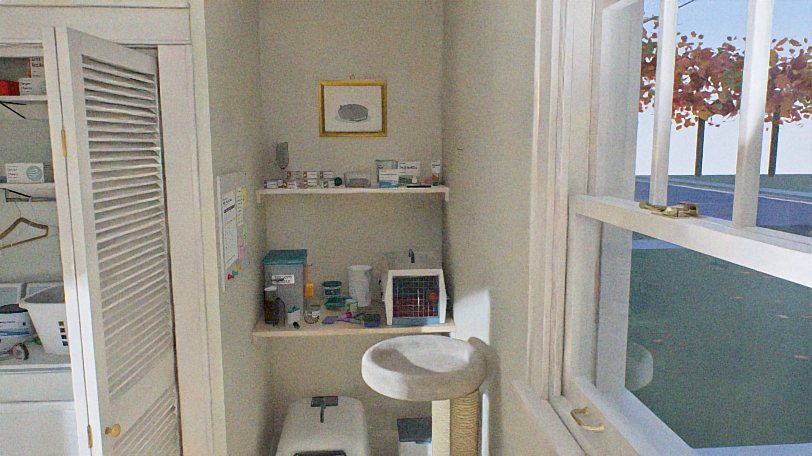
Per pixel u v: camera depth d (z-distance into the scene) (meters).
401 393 1.643
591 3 1.175
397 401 3.134
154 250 1.857
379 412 3.134
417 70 2.898
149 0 1.773
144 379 1.747
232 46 2.221
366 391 3.111
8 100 2.525
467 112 2.243
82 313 1.448
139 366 1.728
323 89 2.862
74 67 1.382
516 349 1.576
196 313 1.936
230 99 2.173
